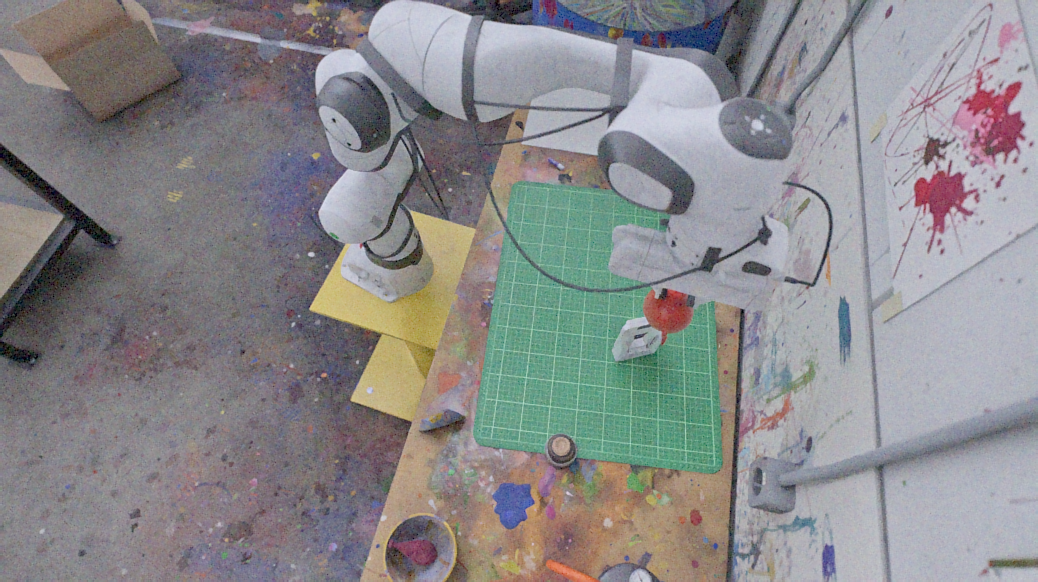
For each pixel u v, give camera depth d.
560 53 0.617
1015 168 0.477
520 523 0.922
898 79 0.712
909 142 0.651
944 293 0.535
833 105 0.887
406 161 1.005
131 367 1.910
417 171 1.052
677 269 0.654
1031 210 0.450
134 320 1.992
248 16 2.773
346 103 0.675
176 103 2.488
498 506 0.934
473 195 2.284
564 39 0.614
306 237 2.171
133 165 2.319
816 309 0.789
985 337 0.472
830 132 0.876
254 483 1.741
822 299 0.777
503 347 1.066
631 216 1.216
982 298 0.485
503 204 1.227
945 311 0.528
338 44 2.692
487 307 1.108
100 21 2.434
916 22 0.698
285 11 2.797
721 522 0.930
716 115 0.484
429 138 2.423
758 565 0.799
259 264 2.110
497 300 1.113
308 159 2.354
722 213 0.523
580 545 0.909
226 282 2.071
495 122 2.475
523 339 1.074
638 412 1.012
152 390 1.874
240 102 2.499
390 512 0.926
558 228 1.197
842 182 0.794
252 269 2.099
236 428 1.820
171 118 2.446
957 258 0.525
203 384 1.887
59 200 1.894
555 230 1.195
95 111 2.383
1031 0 0.505
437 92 0.616
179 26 2.725
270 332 1.981
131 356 1.928
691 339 1.082
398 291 1.290
